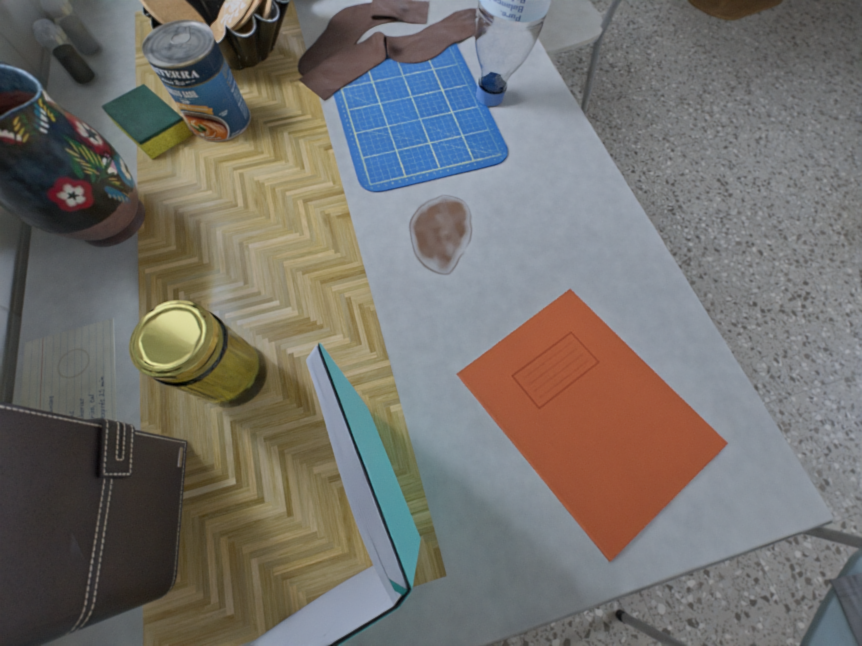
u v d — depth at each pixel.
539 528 0.384
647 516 0.383
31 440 0.250
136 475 0.337
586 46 1.807
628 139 1.589
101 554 0.290
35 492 0.248
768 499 0.391
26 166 0.385
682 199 1.473
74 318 0.475
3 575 0.223
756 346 1.251
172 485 0.382
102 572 0.289
